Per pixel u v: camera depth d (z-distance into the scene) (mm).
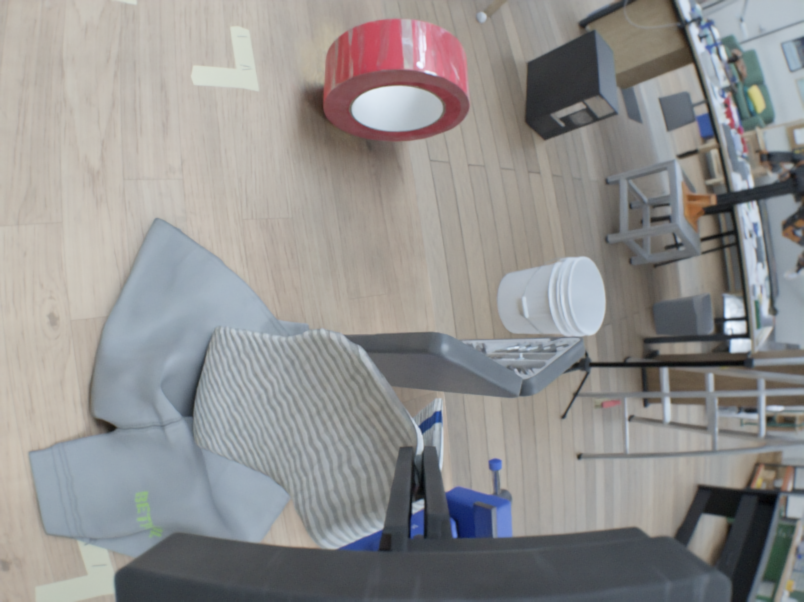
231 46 374
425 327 450
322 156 409
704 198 2167
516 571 63
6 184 272
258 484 336
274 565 70
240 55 377
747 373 1726
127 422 273
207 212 348
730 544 2566
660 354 2748
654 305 2845
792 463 5115
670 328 2744
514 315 1823
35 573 248
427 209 1732
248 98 377
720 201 2091
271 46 395
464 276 1798
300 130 401
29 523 253
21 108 280
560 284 1630
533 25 2436
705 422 3464
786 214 3732
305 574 67
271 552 76
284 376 232
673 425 2165
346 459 188
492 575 63
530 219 2099
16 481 253
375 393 181
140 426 273
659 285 2971
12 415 259
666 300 2909
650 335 2787
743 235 2069
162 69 339
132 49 327
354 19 452
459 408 1707
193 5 358
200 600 63
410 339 261
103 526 262
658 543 63
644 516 2597
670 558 57
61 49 298
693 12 2188
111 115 315
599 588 53
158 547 75
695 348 3376
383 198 441
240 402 252
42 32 290
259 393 243
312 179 401
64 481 266
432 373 286
